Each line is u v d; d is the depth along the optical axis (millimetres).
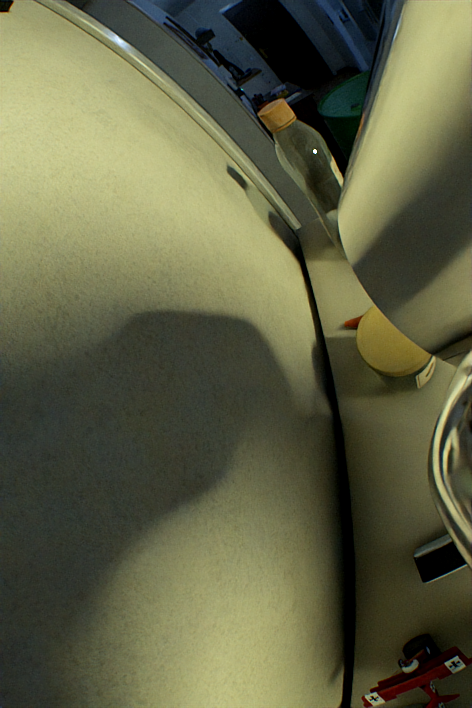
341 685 170
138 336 144
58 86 128
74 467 94
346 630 219
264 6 1854
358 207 56
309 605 182
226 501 155
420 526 218
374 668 160
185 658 87
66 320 111
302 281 472
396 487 254
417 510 228
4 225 91
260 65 2859
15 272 93
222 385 190
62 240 117
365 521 260
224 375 195
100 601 76
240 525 156
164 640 85
